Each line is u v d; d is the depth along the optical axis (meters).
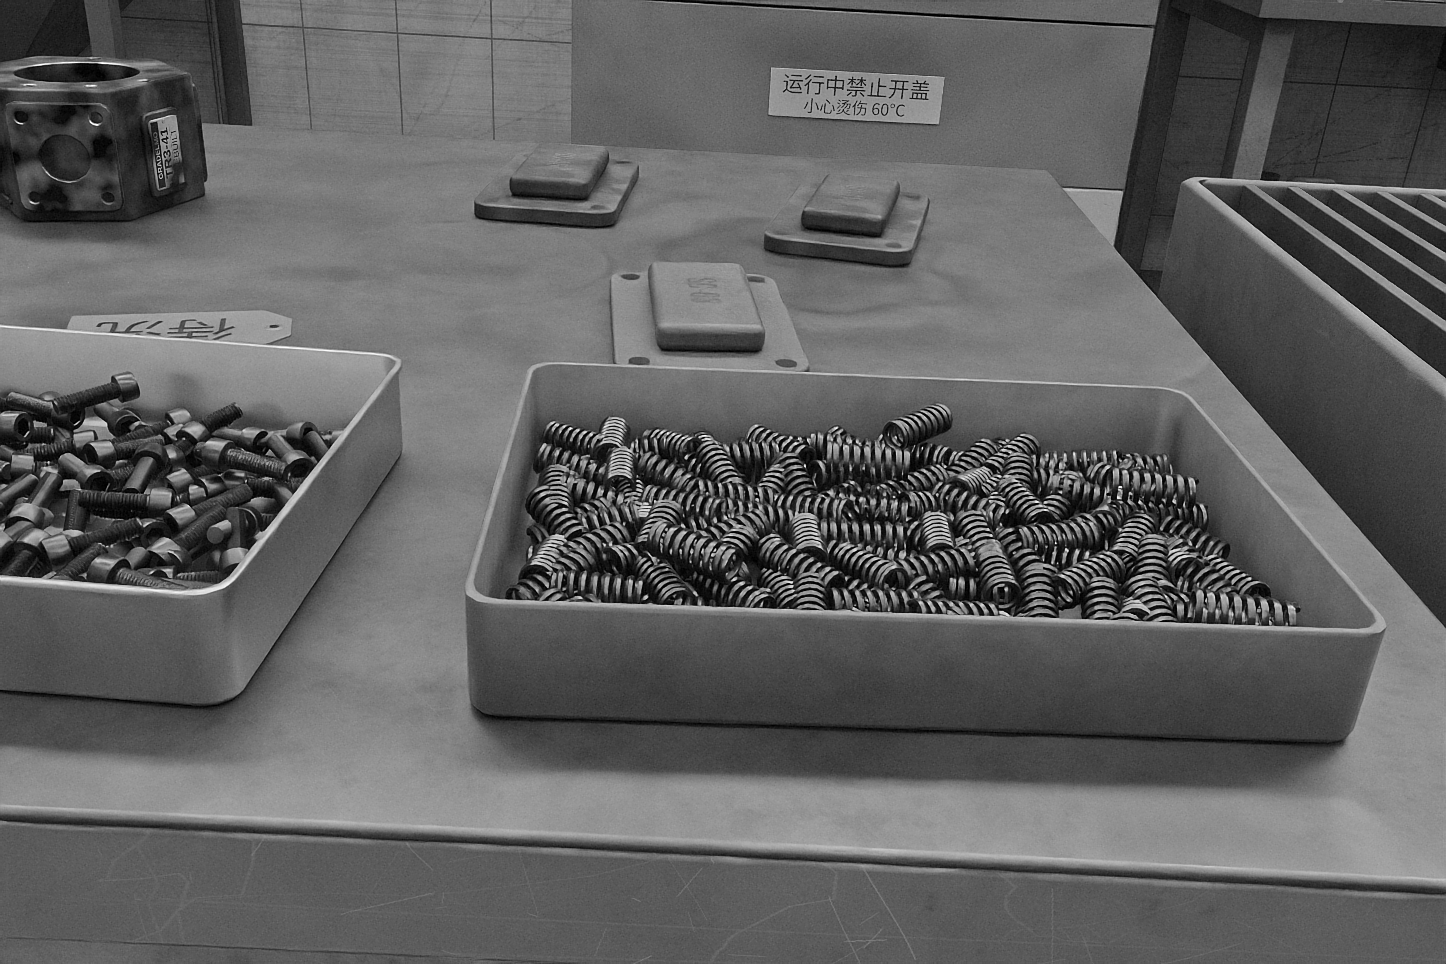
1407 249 0.816
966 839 0.309
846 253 0.710
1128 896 0.308
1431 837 0.318
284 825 0.303
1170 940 0.313
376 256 0.678
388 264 0.668
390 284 0.640
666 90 2.036
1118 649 0.333
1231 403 0.558
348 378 0.469
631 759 0.328
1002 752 0.338
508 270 0.669
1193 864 0.305
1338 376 0.678
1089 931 0.312
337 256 0.675
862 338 0.607
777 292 0.631
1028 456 0.453
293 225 0.719
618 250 0.709
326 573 0.400
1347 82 2.876
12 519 0.389
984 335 0.618
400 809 0.308
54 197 0.695
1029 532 0.404
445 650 0.366
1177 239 0.926
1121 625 0.330
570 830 0.304
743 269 0.626
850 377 0.470
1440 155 2.940
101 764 0.317
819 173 0.888
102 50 2.239
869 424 0.478
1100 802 0.323
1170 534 0.420
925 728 0.343
